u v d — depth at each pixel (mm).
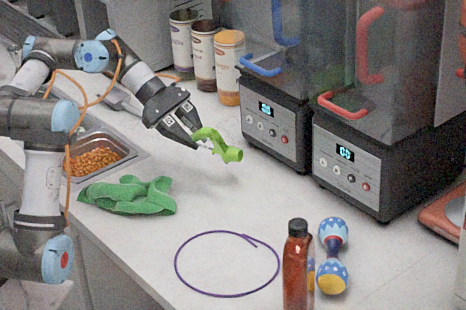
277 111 1655
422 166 1529
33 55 1523
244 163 1757
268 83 1644
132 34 2024
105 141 1902
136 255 1521
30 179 1383
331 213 1591
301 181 1688
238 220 1591
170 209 1607
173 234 1567
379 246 1499
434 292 1390
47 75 1539
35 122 1371
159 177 1637
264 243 1520
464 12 1272
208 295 1418
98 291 1894
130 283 1953
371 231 1537
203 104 1985
